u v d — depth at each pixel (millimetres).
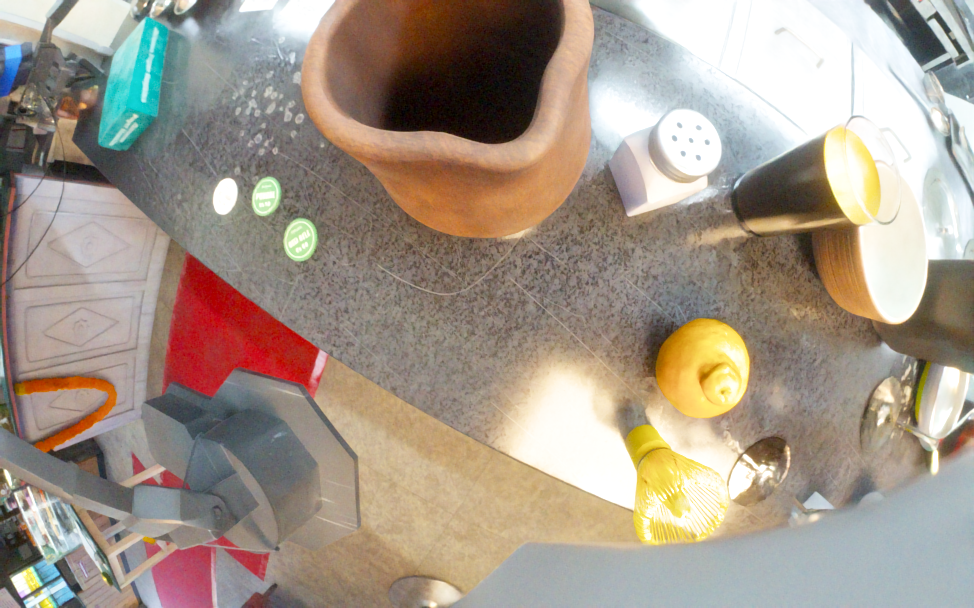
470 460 1381
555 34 119
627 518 1297
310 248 298
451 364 288
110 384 1378
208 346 1565
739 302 247
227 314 1523
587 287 267
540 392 279
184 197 326
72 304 1027
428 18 145
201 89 315
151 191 339
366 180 288
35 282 758
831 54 296
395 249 288
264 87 299
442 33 163
